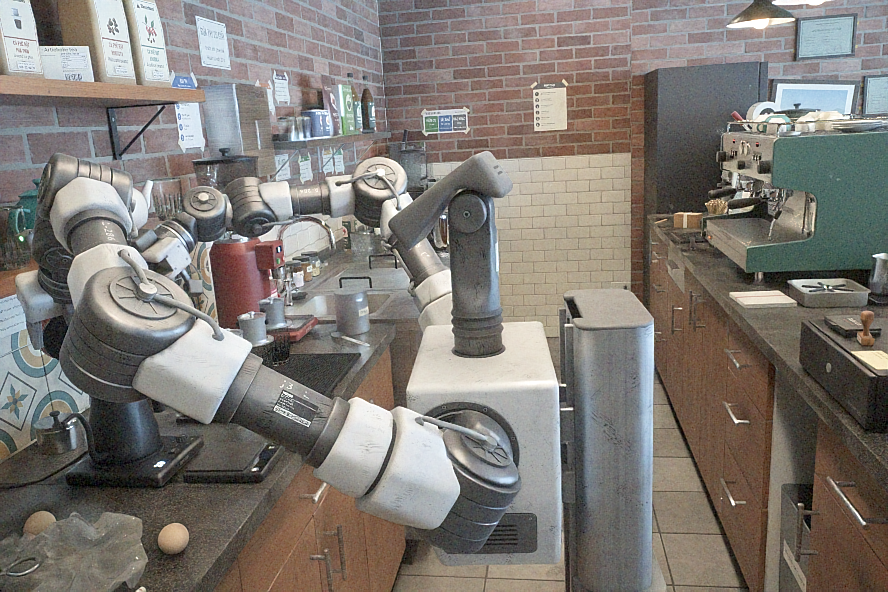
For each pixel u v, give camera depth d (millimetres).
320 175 3448
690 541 2569
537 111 4684
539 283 4964
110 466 1305
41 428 1436
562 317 940
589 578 899
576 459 888
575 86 4615
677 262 3247
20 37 1310
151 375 631
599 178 4732
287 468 1342
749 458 2090
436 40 4669
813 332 1523
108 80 1550
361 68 4253
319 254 3336
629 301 907
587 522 881
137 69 1690
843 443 1394
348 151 3941
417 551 2611
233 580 1167
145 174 1972
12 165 1491
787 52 4389
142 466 1306
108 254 680
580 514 891
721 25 4404
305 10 3299
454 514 691
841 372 1377
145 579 1019
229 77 2500
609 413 837
